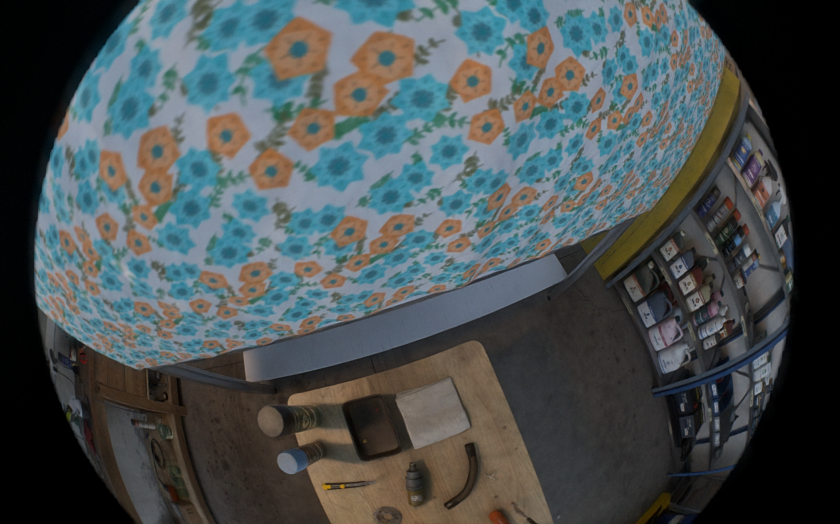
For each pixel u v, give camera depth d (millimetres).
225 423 929
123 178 67
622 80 136
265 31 64
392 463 430
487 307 1128
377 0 73
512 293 1164
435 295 508
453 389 523
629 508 436
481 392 523
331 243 233
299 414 380
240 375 1115
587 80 139
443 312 1118
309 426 407
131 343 206
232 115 96
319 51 92
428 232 282
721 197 466
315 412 457
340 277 289
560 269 1235
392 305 447
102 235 73
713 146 310
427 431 458
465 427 469
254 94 93
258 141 120
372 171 186
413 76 126
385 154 176
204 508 431
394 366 1202
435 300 1151
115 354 201
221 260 187
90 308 95
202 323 255
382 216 236
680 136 244
